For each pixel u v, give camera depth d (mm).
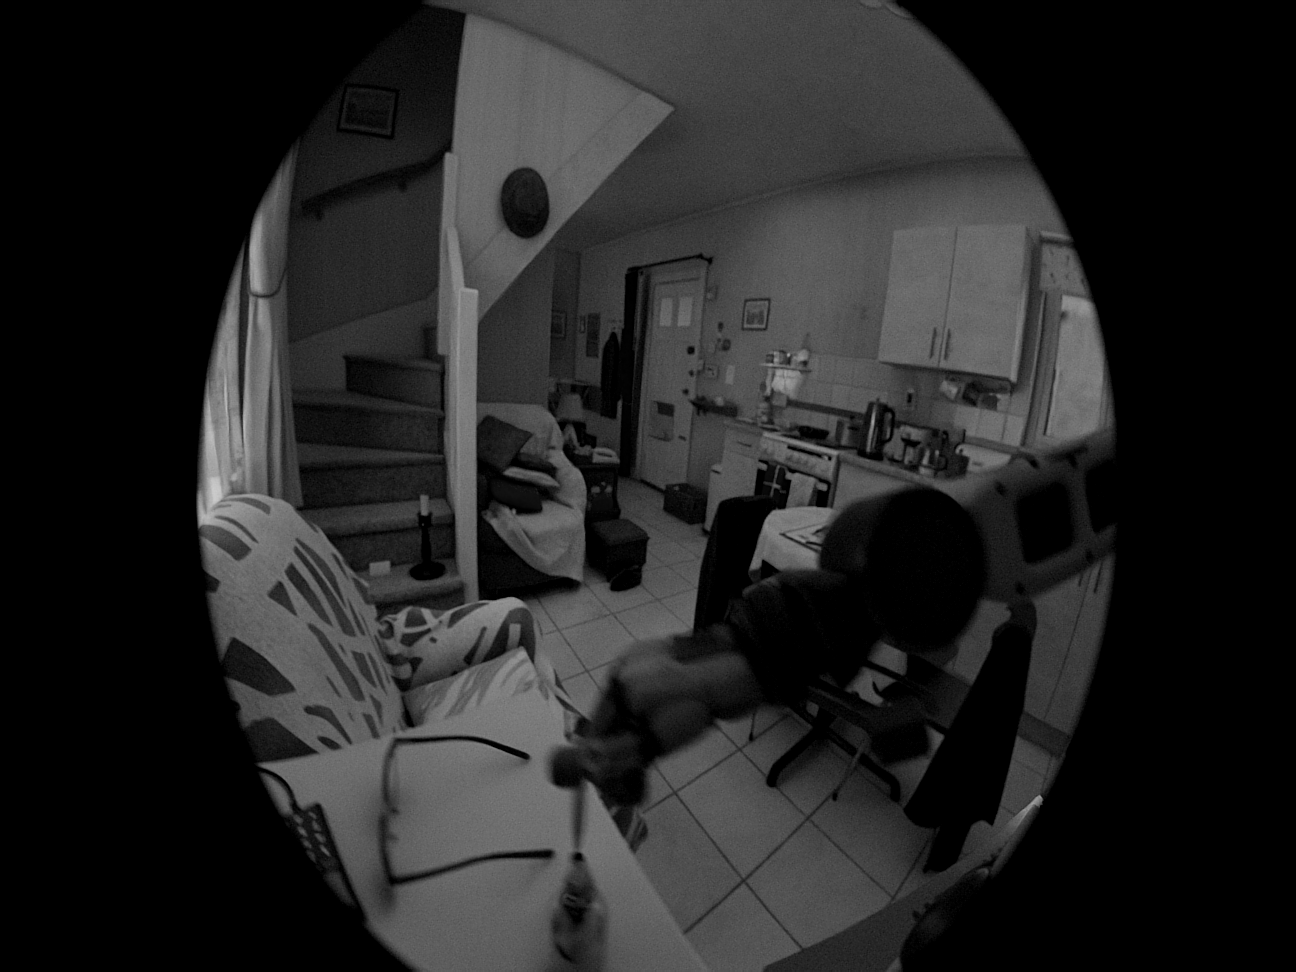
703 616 1910
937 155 2338
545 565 2403
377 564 1703
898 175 2581
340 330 2285
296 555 685
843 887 1159
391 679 1009
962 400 2389
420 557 1889
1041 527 218
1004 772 1067
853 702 192
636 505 4437
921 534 207
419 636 1087
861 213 2829
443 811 362
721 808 1405
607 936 291
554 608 2450
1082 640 1509
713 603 1862
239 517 604
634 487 5079
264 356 1199
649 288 4949
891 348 2472
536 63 1896
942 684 1370
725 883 1164
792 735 1754
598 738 220
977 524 212
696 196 3796
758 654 222
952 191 2313
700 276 4224
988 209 2154
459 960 252
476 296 1611
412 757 408
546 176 2073
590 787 415
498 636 1218
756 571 1651
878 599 209
